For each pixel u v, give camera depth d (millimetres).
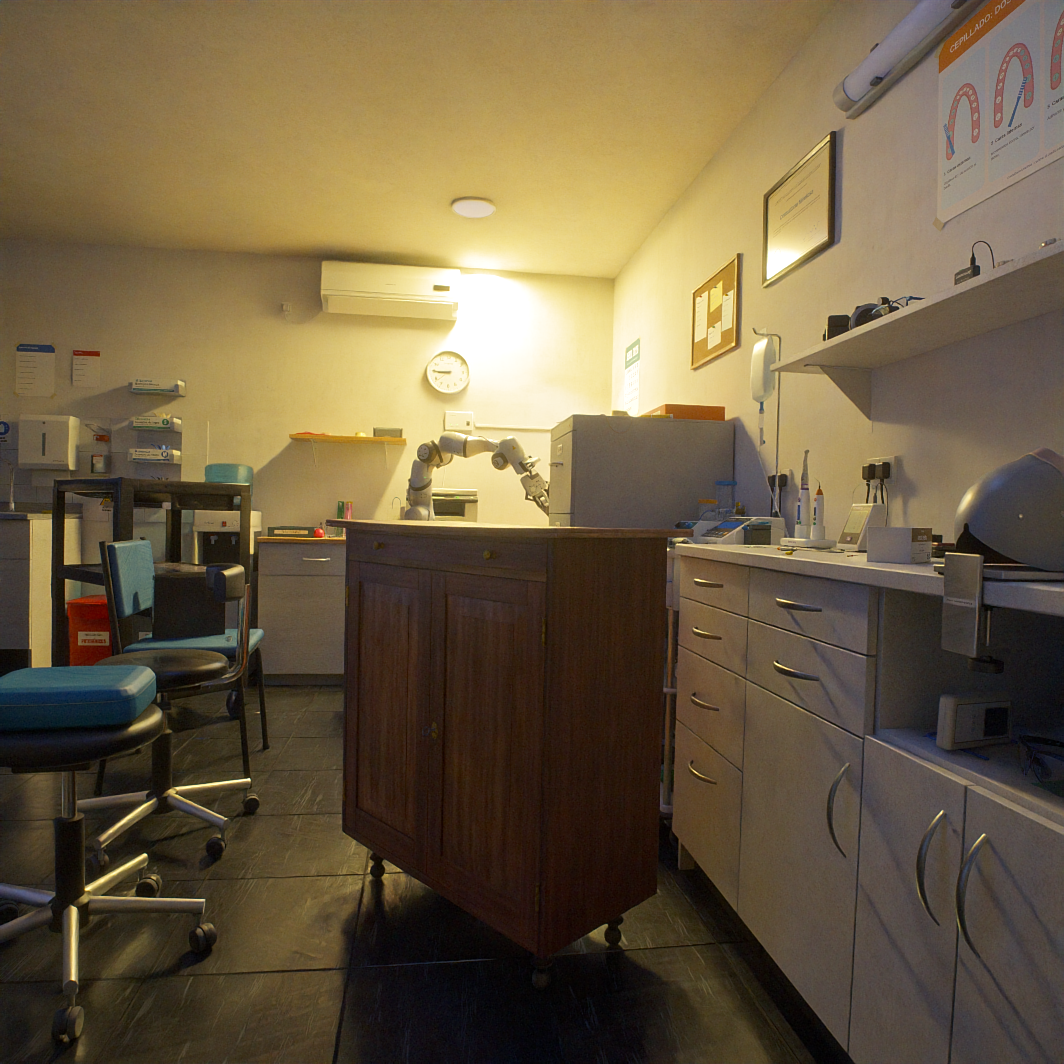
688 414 2729
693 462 2700
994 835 845
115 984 1394
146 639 2506
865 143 1924
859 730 1121
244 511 3210
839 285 2046
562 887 1363
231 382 4254
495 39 2276
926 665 1114
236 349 4253
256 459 4284
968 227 1546
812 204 2182
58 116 2752
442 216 3675
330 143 2954
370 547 1758
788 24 2162
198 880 1815
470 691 1487
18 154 3055
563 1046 1271
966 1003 877
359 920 1657
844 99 1919
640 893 1538
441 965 1497
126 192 3434
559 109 2672
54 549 3157
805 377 2227
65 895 1443
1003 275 1151
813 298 2186
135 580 2497
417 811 1617
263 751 2816
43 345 4093
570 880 1378
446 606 1549
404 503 4418
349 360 4351
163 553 4218
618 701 1464
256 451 4283
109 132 2875
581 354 4559
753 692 1489
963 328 1470
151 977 1423
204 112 2726
